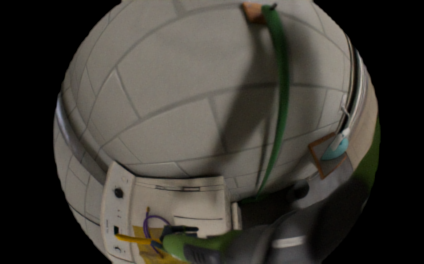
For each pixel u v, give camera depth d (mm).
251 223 786
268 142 317
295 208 693
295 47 104
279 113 187
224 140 304
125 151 341
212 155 352
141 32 70
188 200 337
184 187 387
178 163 386
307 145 354
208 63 160
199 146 317
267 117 249
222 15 79
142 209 306
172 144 308
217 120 256
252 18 72
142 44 96
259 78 180
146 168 436
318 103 199
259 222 763
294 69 148
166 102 211
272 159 297
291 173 585
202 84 191
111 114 198
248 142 311
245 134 288
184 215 290
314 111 224
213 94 209
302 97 197
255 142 313
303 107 219
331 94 156
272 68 160
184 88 194
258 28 95
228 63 161
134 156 365
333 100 169
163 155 348
